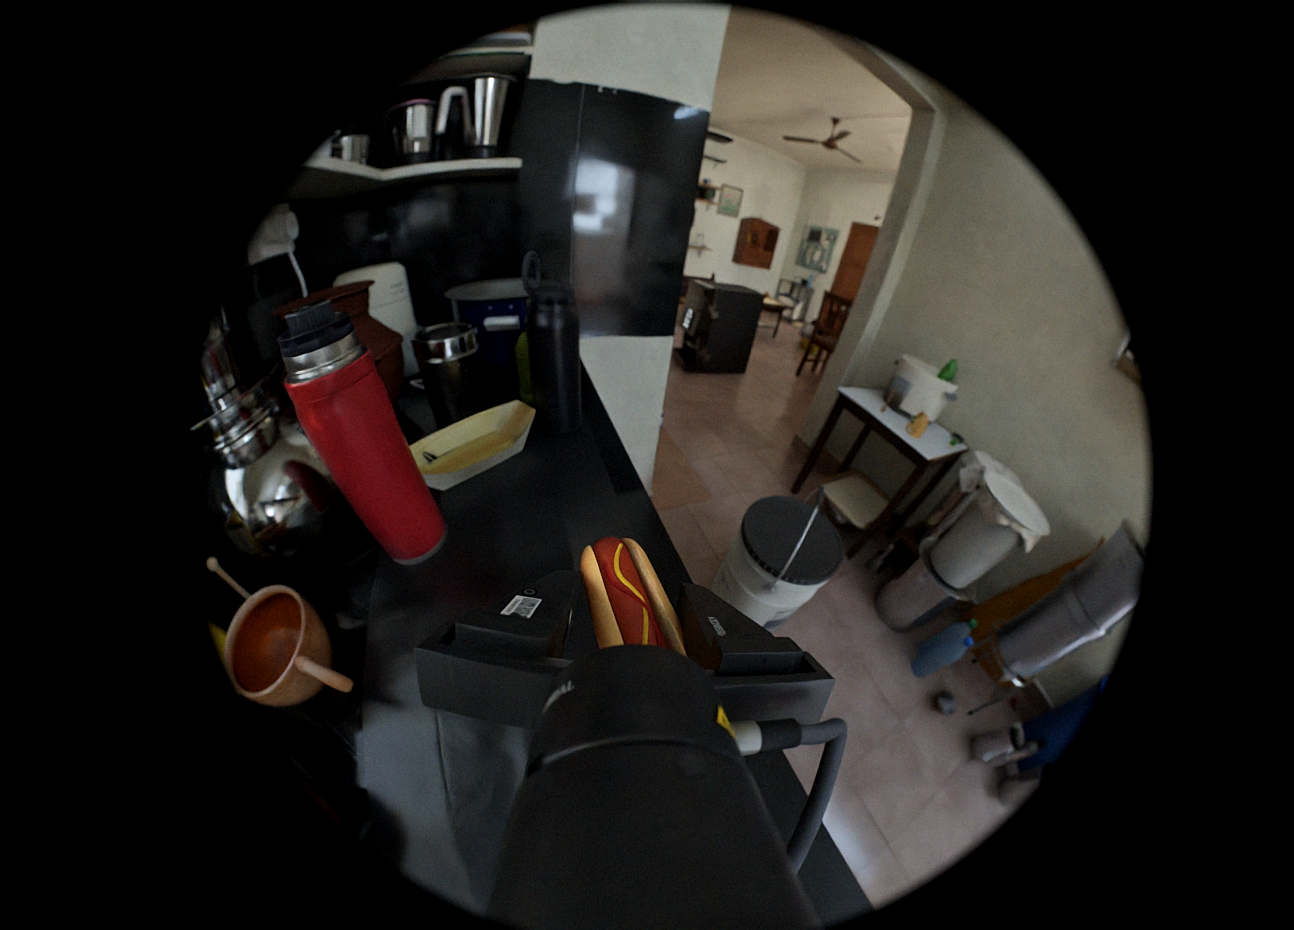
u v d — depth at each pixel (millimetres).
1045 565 810
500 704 84
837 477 1568
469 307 463
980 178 668
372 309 456
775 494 1638
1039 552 836
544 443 462
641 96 432
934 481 1228
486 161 435
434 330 422
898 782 652
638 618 160
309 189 234
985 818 469
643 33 314
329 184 258
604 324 804
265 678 128
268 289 256
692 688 74
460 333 415
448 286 664
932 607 920
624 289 757
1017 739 571
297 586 221
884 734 782
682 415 2113
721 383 2621
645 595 175
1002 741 587
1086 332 546
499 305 470
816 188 4205
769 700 96
